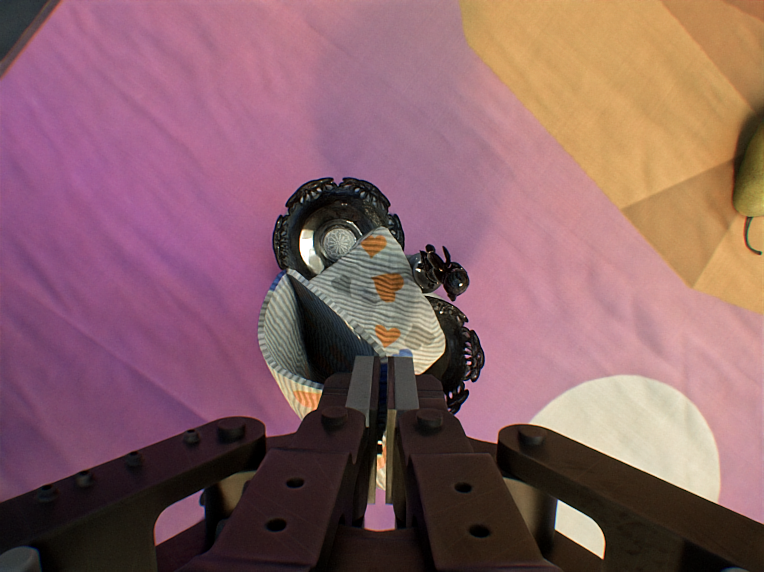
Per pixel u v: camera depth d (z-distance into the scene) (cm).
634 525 7.3
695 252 32.1
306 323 21.4
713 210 32.1
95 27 28.7
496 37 30.6
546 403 31.5
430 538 5.9
